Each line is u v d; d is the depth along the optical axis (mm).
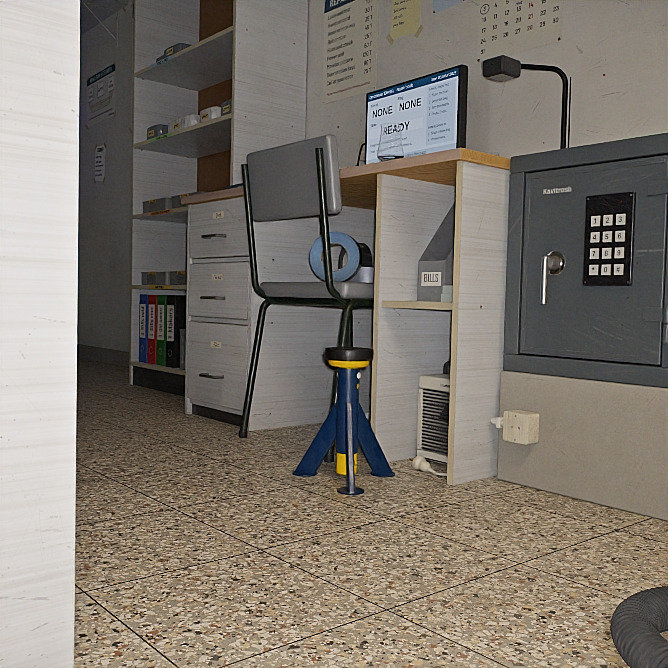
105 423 2420
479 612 1017
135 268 3453
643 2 1924
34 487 707
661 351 1482
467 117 2368
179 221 3506
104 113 4469
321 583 1107
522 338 1724
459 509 1518
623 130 1969
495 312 1780
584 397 1598
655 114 1903
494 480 1772
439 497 1607
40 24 690
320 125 2927
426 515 1470
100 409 2708
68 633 735
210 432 2305
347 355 1678
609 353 1561
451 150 1677
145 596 1044
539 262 1689
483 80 2318
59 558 726
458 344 1700
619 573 1177
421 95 2321
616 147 1545
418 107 2332
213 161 3517
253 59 2819
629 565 1215
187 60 3147
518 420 1677
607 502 1559
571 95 2085
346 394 1713
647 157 1517
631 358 1523
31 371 700
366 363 1709
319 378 2518
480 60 2324
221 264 2458
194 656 874
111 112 4396
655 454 1480
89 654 872
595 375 1586
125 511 1448
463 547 1284
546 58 2146
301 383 2470
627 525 1436
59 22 701
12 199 682
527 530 1389
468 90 2364
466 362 1721
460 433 1719
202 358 2557
